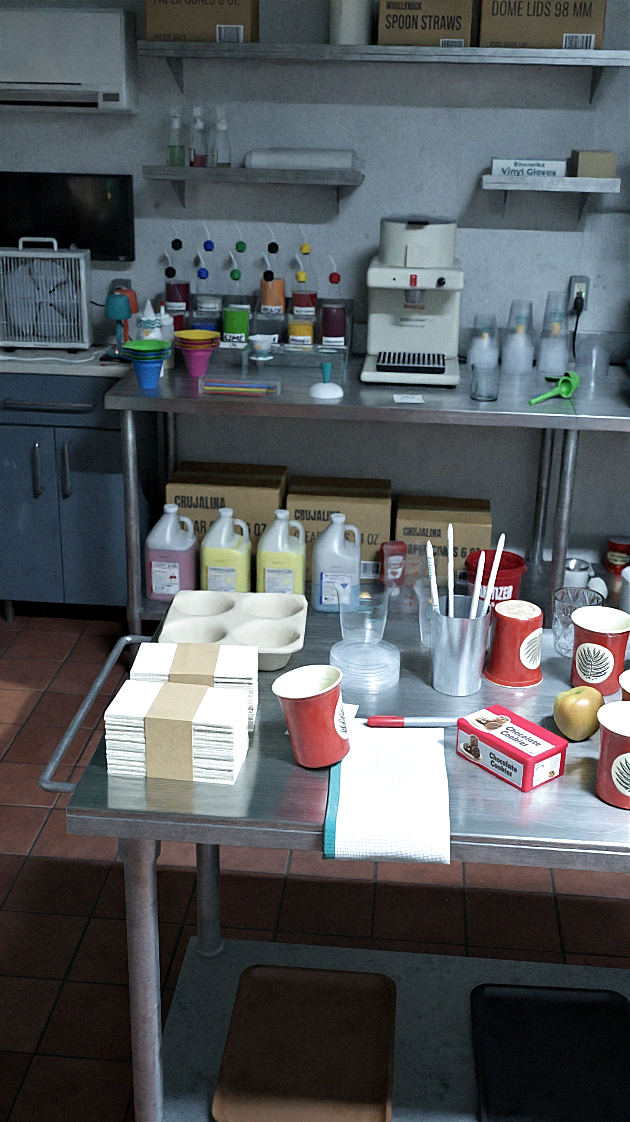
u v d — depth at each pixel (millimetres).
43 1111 2183
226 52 3478
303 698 1511
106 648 3968
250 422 4146
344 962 2181
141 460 3944
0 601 4307
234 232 3922
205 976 2139
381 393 3489
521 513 4178
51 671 3805
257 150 3644
